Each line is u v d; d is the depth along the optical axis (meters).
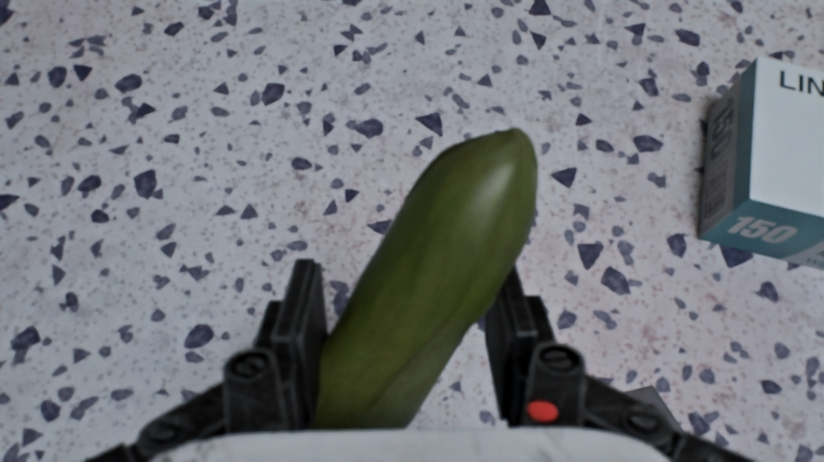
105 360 0.399
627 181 0.468
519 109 0.488
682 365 0.416
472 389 0.403
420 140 0.473
